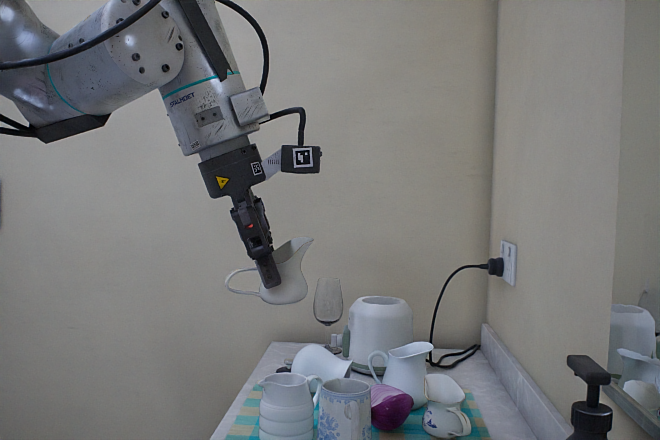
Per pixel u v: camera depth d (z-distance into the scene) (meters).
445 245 1.343
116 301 1.405
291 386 0.816
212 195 0.724
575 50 0.784
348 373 1.040
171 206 1.383
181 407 1.409
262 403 0.832
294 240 0.783
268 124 1.356
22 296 1.422
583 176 0.744
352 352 1.150
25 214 1.410
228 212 1.374
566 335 0.789
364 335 1.130
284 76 1.347
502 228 1.206
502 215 1.210
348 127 1.344
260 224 0.698
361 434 0.754
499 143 1.259
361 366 1.132
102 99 0.645
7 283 1.423
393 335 1.123
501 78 1.254
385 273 1.357
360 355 1.134
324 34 1.336
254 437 0.845
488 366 1.209
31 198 1.406
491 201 1.327
